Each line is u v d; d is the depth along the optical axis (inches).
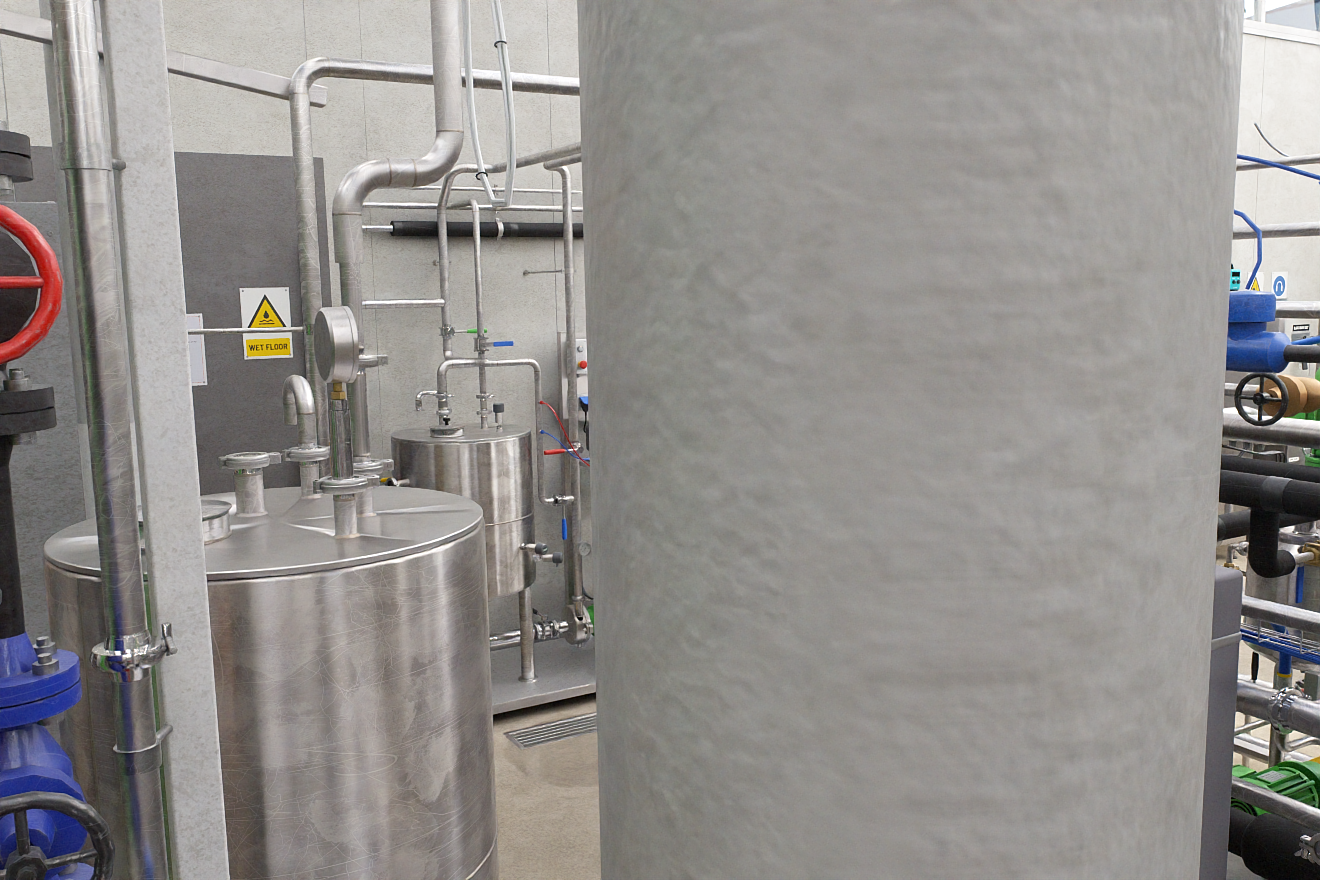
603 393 10.65
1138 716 9.46
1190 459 9.52
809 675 9.22
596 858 143.37
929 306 8.57
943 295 8.55
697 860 10.08
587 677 198.35
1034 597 8.93
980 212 8.46
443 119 65.16
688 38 9.06
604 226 10.31
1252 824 93.25
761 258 8.92
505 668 203.81
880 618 8.98
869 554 8.92
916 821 9.17
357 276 63.76
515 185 208.84
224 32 180.94
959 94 8.34
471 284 206.68
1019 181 8.44
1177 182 8.97
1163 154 8.81
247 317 187.48
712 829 9.91
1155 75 8.68
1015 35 8.29
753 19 8.69
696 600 9.72
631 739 10.66
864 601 8.98
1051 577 8.94
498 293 209.53
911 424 8.72
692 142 9.16
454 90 65.07
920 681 9.00
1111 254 8.71
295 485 194.67
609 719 11.16
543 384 216.24
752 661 9.44
